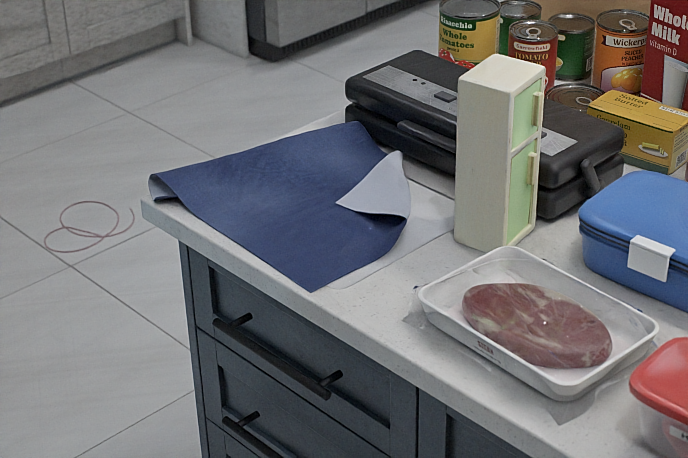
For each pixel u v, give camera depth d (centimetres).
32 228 326.2
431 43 422.9
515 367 122.3
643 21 172.1
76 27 390.4
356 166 159.7
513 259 138.3
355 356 139.3
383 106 161.7
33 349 281.7
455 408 124.2
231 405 167.1
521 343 124.5
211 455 175.5
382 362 130.4
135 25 406.0
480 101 134.0
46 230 325.2
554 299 130.5
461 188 141.1
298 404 152.5
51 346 282.6
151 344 282.5
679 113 158.0
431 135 155.4
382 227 147.9
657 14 161.4
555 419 118.5
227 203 153.6
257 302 151.9
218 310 159.8
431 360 126.6
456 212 143.2
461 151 138.7
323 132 163.6
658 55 163.6
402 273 140.2
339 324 133.6
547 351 123.3
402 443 139.0
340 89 393.7
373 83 163.9
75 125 376.6
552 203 146.6
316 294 137.0
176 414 261.4
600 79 174.2
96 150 362.4
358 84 164.4
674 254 129.6
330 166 158.7
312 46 419.4
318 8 408.1
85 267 309.8
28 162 357.0
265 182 157.3
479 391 122.3
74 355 279.6
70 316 292.3
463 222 143.3
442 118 155.2
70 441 255.1
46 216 331.2
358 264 141.5
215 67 410.0
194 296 161.4
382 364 130.6
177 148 362.3
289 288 138.3
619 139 151.5
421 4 452.8
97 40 397.8
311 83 397.9
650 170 158.4
